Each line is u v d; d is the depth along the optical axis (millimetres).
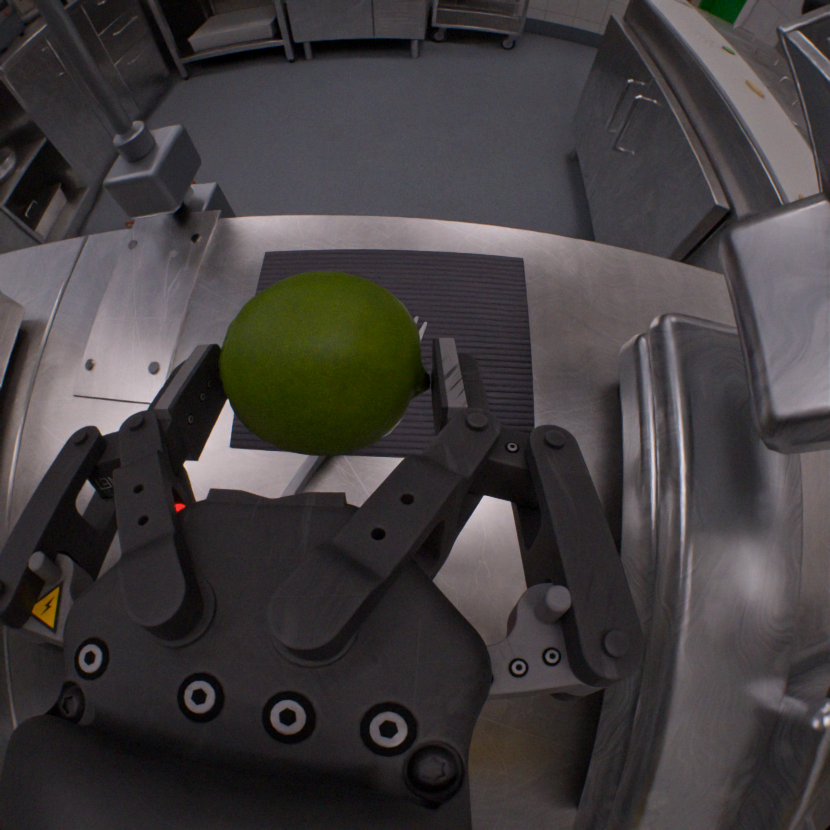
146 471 72
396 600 61
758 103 475
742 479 174
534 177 1456
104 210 1439
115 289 298
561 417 276
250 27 1468
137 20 1151
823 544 182
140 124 221
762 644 149
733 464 176
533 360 286
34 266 315
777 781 109
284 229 315
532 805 202
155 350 282
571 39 1838
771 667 145
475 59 1718
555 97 1634
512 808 201
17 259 319
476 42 1784
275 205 1405
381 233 313
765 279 108
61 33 114
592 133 1146
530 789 206
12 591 51
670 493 182
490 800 204
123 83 1295
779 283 103
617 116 940
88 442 85
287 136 1518
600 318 296
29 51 682
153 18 1566
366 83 1632
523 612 65
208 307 296
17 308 272
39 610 55
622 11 1518
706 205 609
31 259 318
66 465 78
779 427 101
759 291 110
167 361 280
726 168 572
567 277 305
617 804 141
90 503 92
